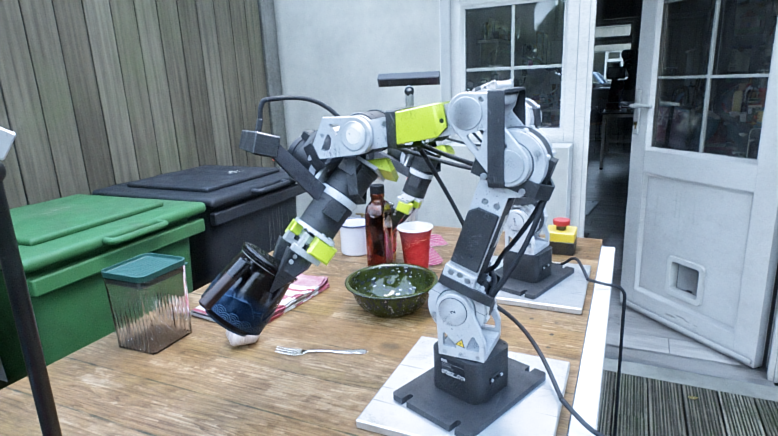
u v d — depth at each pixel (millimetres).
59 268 1085
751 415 1990
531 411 659
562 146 2185
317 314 987
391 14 2334
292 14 2546
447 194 746
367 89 2476
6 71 1530
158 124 2026
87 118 1764
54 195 1679
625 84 6968
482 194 606
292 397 732
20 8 1556
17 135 1568
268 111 2618
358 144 650
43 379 577
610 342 2548
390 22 2346
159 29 2008
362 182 701
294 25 2556
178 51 2088
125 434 671
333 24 2466
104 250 1195
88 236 1146
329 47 2505
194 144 2196
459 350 660
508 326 907
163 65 2029
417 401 674
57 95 1667
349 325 937
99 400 747
